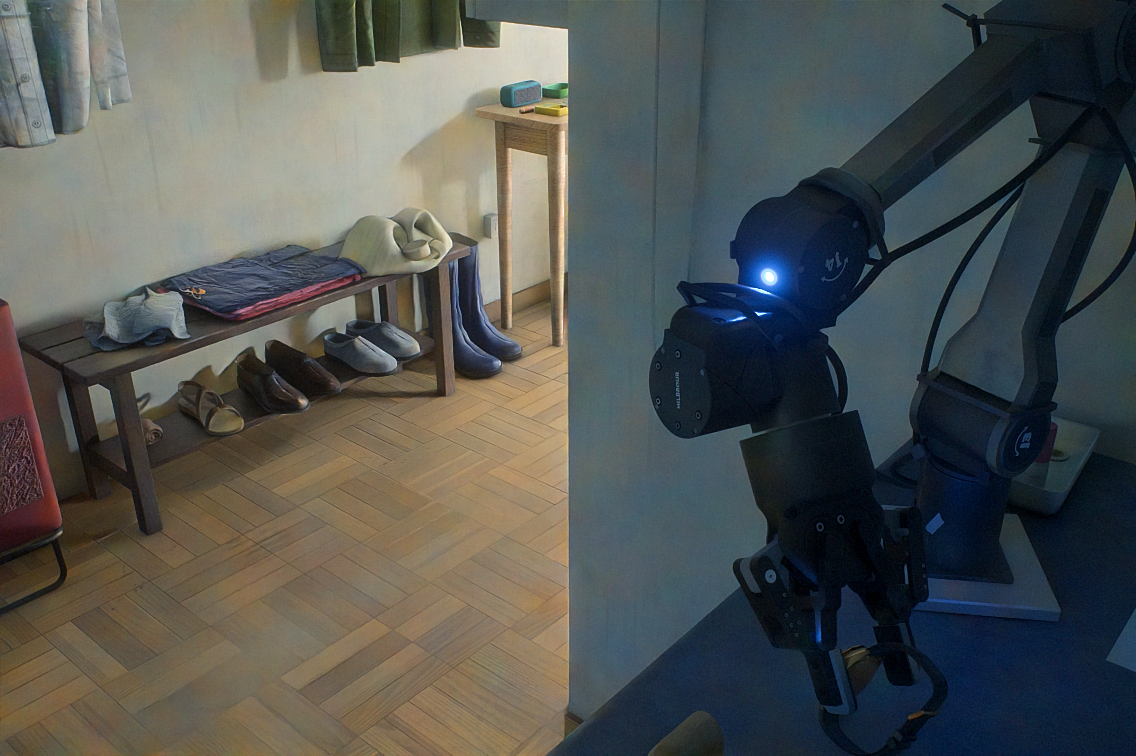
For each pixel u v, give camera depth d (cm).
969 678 73.7
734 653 76.1
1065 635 77.9
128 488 248.1
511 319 361.7
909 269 116.0
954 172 109.1
